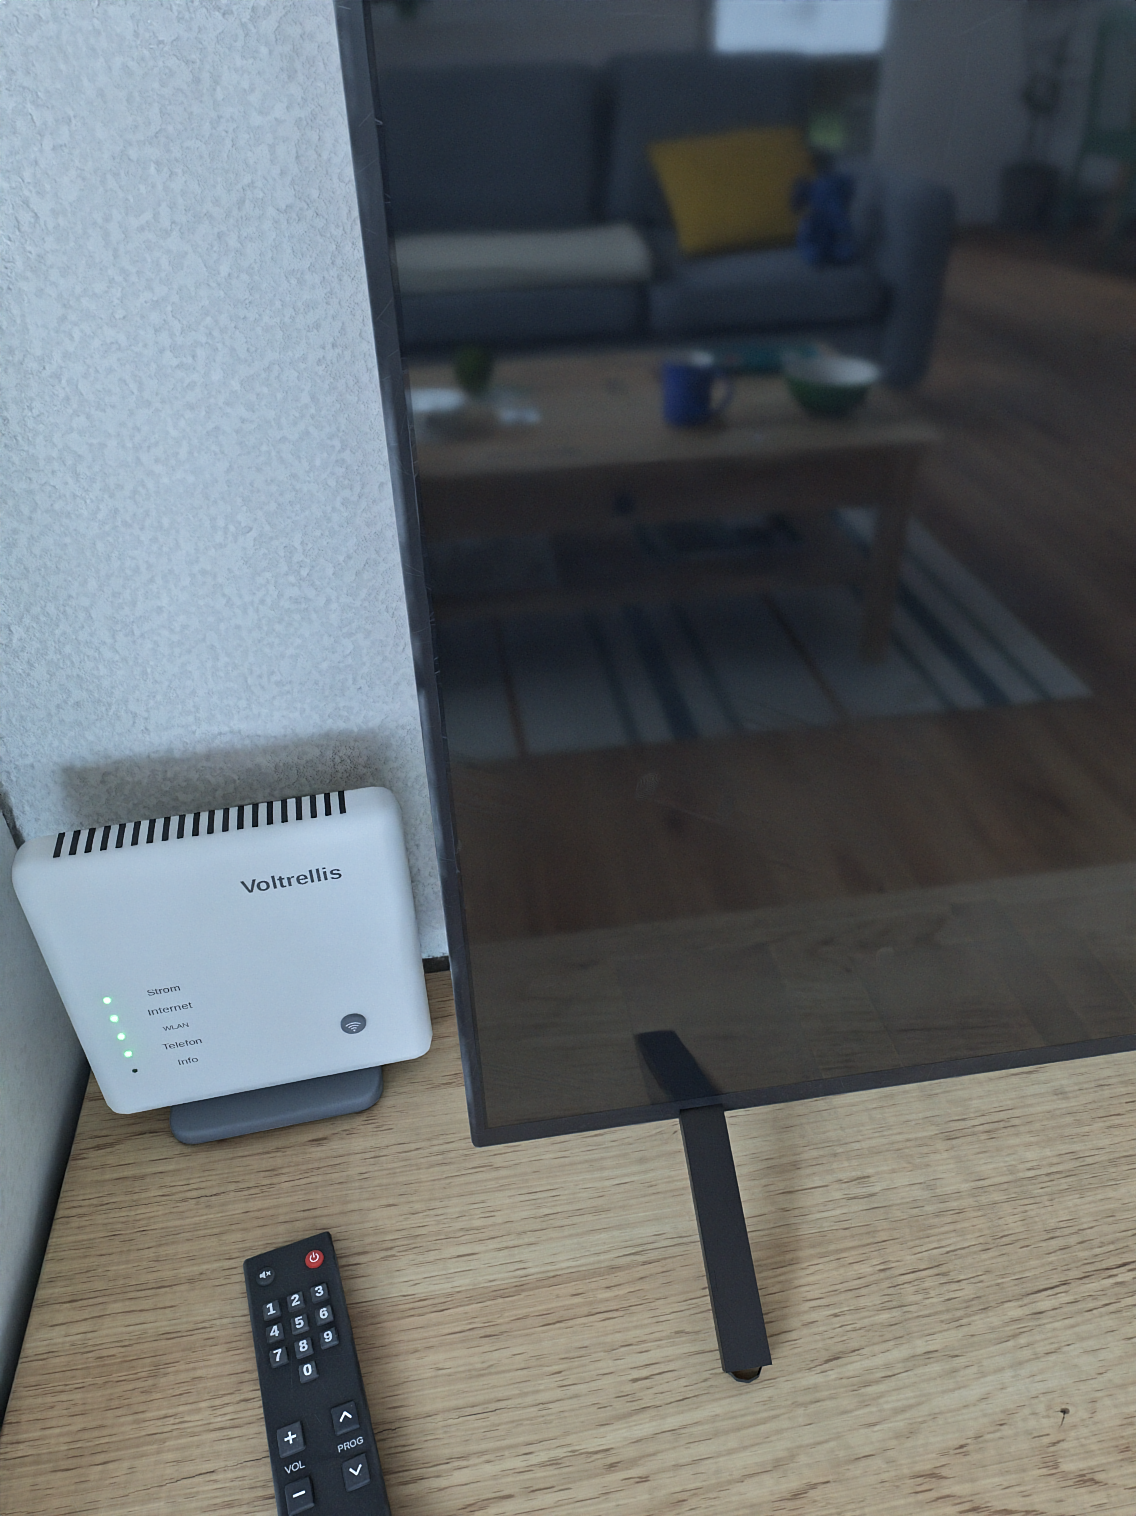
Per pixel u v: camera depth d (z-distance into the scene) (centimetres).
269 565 55.2
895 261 31.8
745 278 31.4
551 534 35.1
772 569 37.1
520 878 43.5
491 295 30.6
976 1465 47.2
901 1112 61.8
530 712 38.9
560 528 35.0
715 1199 52.3
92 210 45.0
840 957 49.2
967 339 33.5
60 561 53.4
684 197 29.9
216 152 44.6
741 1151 60.0
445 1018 68.1
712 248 30.8
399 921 56.9
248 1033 59.0
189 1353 51.7
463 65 27.4
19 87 42.3
